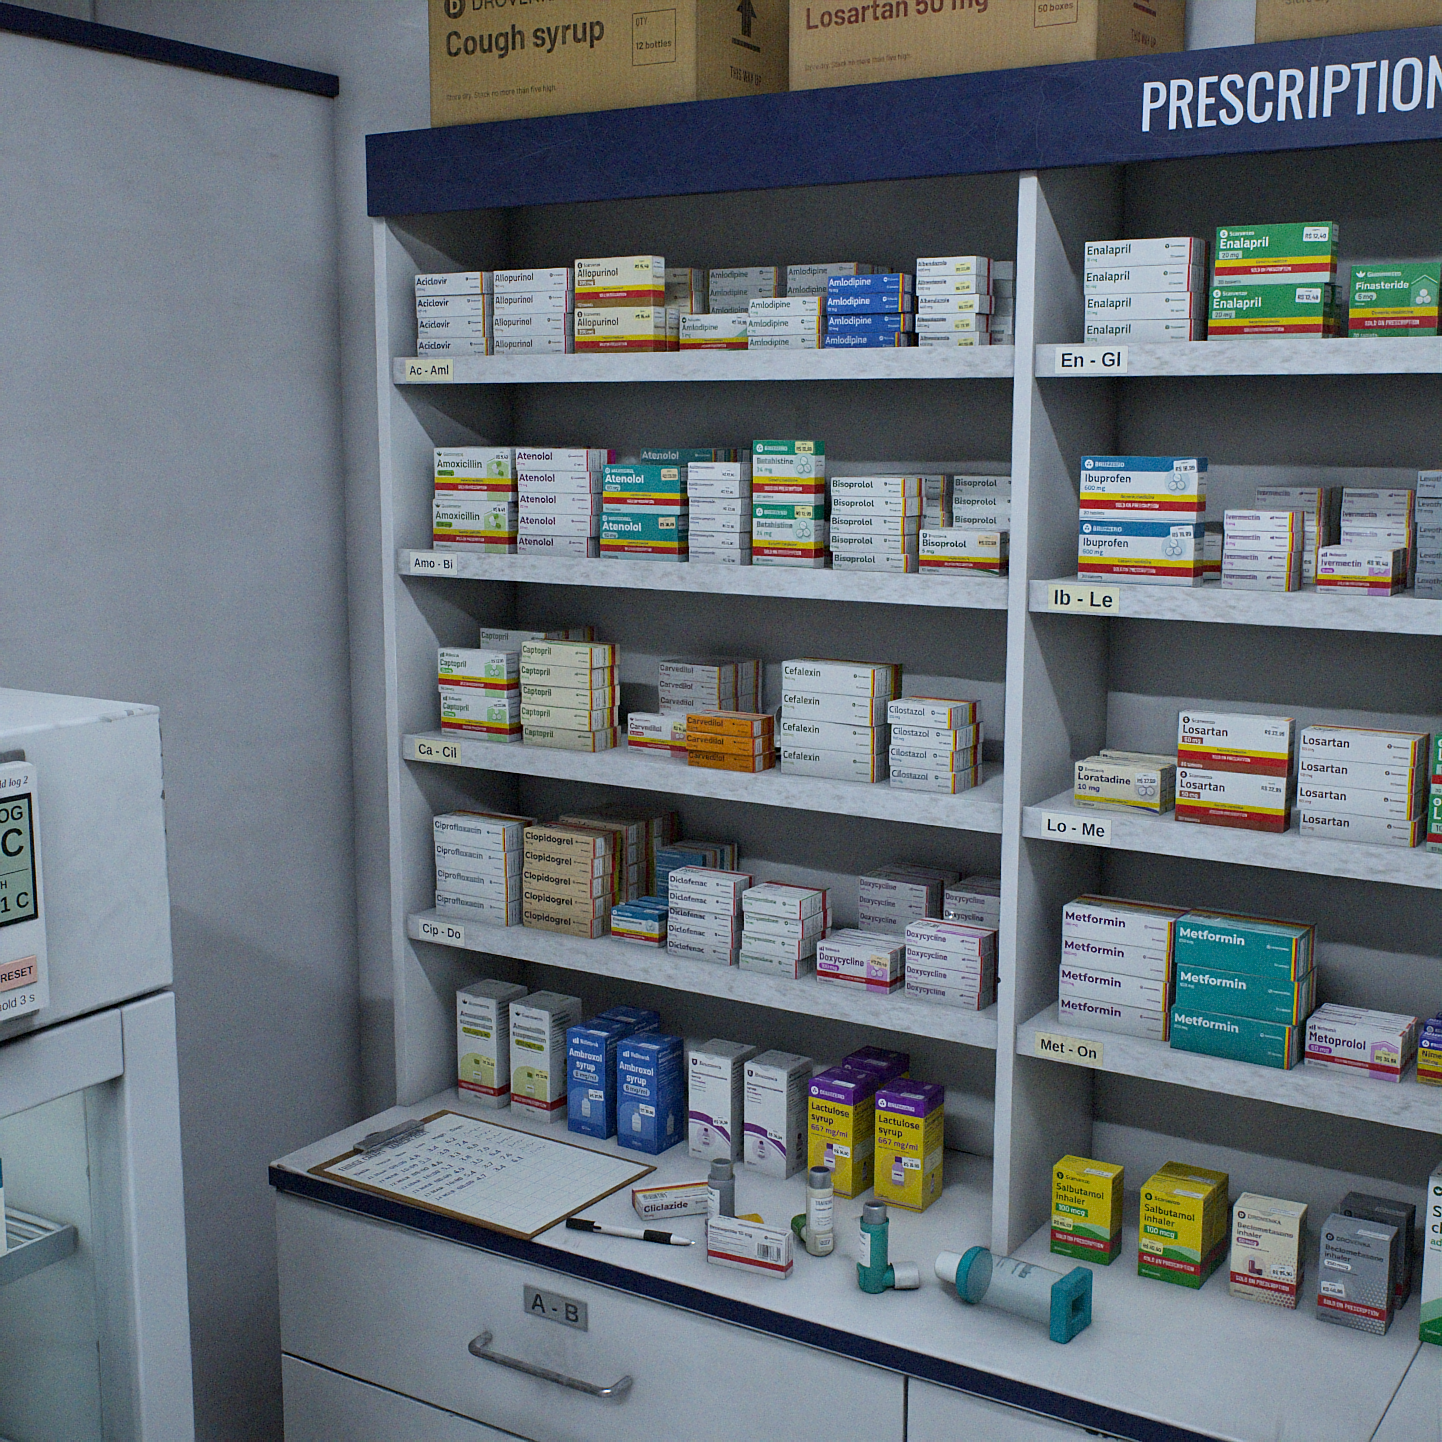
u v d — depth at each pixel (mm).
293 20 2493
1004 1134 1883
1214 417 1908
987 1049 2141
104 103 2167
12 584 2116
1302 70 1588
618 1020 2253
